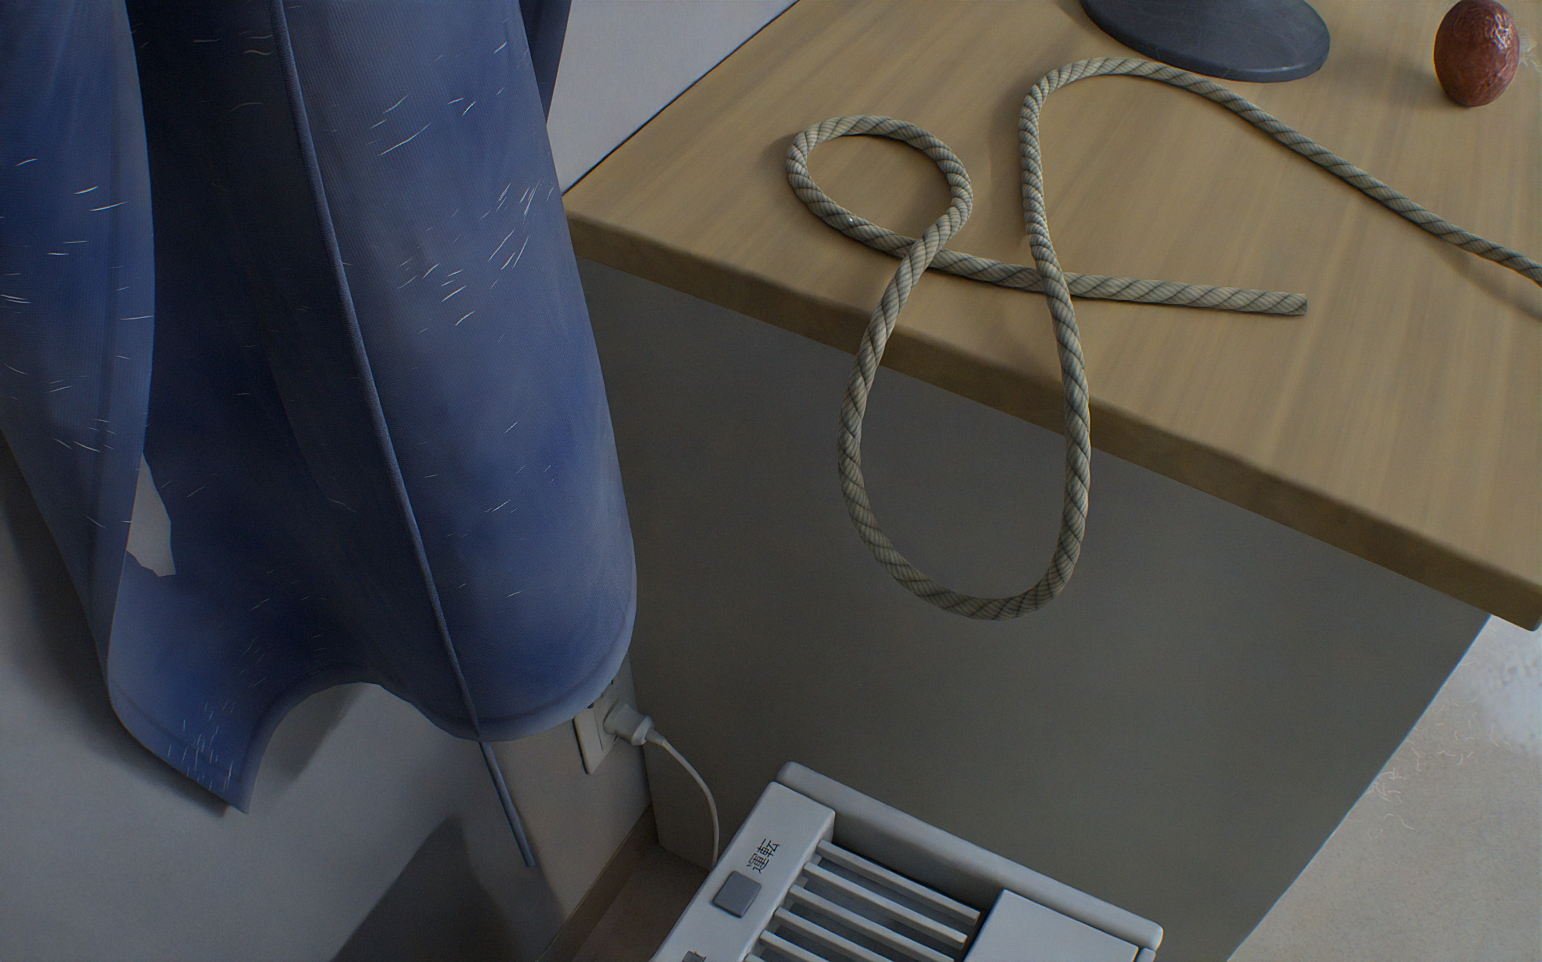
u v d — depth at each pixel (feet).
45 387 1.052
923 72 2.301
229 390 1.436
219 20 1.023
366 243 1.177
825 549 2.339
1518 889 3.599
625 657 3.015
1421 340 1.832
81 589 1.254
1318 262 1.951
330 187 1.129
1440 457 1.667
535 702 1.694
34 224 0.930
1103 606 2.059
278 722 1.878
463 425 1.358
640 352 2.217
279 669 1.818
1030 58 2.348
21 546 1.296
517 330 1.357
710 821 3.486
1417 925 3.553
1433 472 1.648
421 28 1.074
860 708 2.662
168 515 1.517
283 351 1.334
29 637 1.351
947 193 2.043
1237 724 2.085
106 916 1.633
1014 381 1.782
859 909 2.052
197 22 1.035
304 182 1.126
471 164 1.200
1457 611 1.660
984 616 1.953
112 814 1.589
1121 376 1.764
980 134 2.162
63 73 0.864
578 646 1.678
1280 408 1.727
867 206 2.016
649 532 2.603
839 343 1.908
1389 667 1.806
